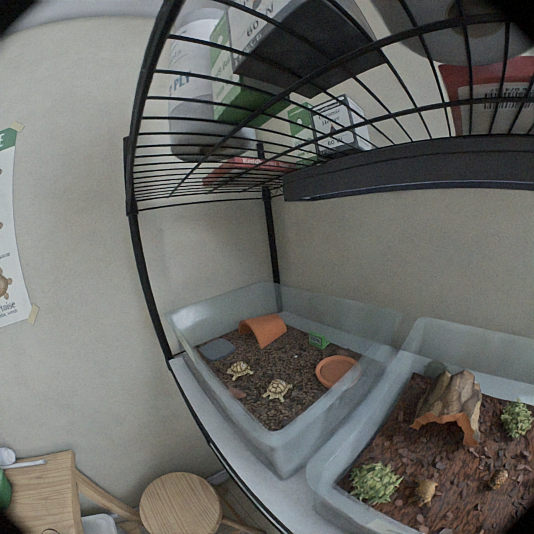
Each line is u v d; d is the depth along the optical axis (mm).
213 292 664
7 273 253
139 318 520
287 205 665
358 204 466
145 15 266
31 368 295
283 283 786
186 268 598
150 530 233
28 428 239
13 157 208
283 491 170
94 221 413
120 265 474
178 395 610
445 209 299
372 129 366
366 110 356
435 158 145
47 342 339
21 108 168
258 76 108
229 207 662
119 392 479
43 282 333
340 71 100
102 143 380
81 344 409
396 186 249
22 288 288
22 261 286
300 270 695
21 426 221
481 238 248
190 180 566
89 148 360
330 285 606
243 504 620
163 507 338
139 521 355
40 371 314
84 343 415
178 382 423
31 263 306
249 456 233
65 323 379
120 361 485
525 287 176
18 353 270
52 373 341
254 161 370
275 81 116
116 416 466
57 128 277
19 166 231
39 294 326
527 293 172
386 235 428
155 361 557
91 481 312
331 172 259
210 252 641
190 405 351
